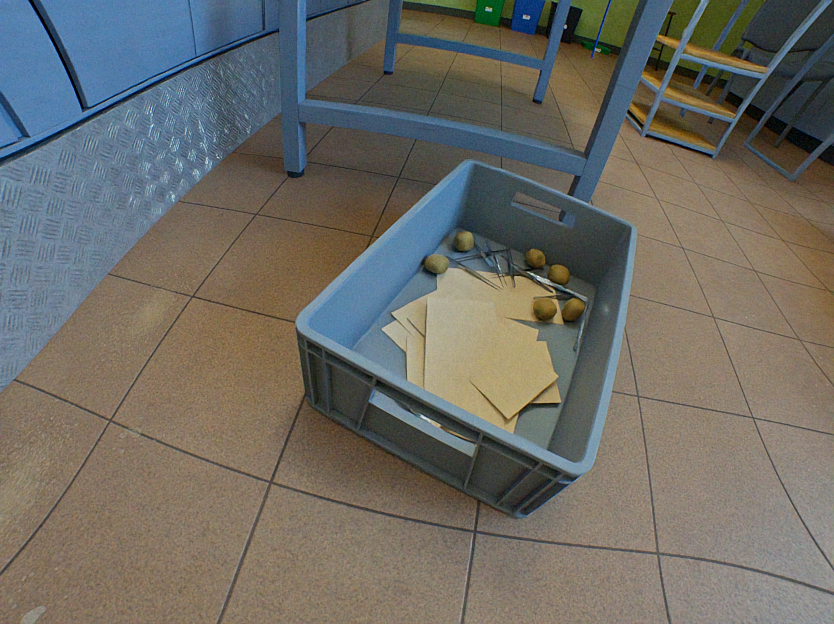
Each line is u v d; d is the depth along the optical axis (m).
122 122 0.713
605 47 3.812
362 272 0.614
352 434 0.618
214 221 0.949
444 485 0.574
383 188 1.117
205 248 0.878
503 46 2.944
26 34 0.491
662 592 0.470
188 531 0.477
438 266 0.846
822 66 1.987
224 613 0.414
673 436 0.656
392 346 0.734
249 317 0.755
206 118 1.013
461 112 1.621
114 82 0.657
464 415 0.445
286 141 1.035
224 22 0.929
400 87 1.784
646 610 0.453
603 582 0.479
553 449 0.577
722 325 0.884
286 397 0.649
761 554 0.513
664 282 0.974
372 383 0.488
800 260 1.186
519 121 1.638
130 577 0.422
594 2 3.558
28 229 0.563
